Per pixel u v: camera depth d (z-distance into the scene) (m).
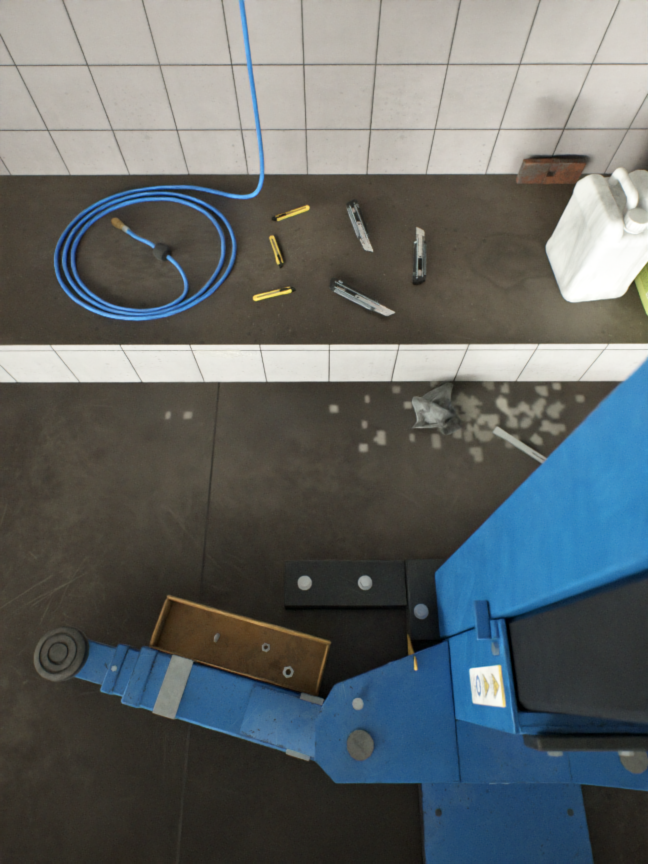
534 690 0.819
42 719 1.395
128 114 1.688
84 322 1.637
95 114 1.688
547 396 1.772
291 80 1.594
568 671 0.705
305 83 1.602
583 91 1.625
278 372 1.744
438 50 1.519
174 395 1.775
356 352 1.640
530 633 0.835
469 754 1.219
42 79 1.590
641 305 1.660
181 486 1.649
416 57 1.536
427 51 1.522
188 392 1.779
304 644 1.410
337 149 1.800
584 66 1.559
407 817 1.309
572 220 1.564
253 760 1.358
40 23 1.455
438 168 1.867
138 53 1.525
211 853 1.281
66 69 1.564
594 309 1.654
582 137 1.762
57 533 1.591
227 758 1.359
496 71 1.572
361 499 1.631
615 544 0.556
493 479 1.656
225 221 1.785
